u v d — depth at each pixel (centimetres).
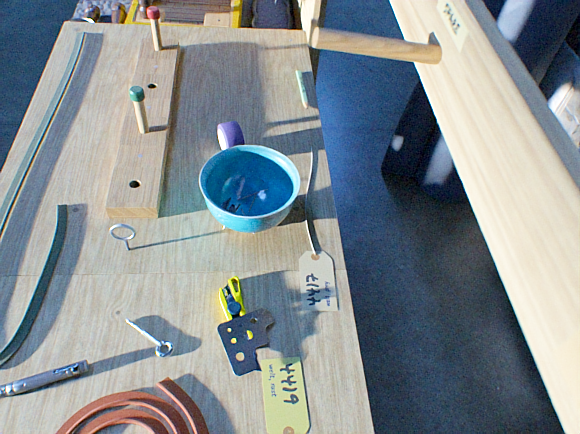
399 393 164.0
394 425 157.3
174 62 117.1
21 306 77.5
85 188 94.0
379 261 198.1
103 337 75.1
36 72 260.3
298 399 71.2
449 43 39.9
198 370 72.9
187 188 95.9
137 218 90.3
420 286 191.8
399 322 181.0
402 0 51.2
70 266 82.7
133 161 95.1
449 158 204.4
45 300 78.4
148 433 66.9
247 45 130.0
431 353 174.1
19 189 92.0
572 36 183.2
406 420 158.6
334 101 263.7
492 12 162.4
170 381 71.1
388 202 219.2
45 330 75.2
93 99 111.1
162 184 95.6
